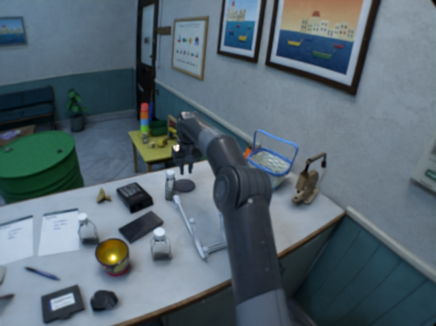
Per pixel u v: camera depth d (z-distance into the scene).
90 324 0.447
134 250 0.673
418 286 0.658
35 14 2.488
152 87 2.980
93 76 3.455
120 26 3.257
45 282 0.512
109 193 0.891
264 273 0.360
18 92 2.801
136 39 3.278
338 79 0.839
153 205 0.862
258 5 1.096
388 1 0.585
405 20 0.561
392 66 0.638
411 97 0.609
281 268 0.865
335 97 0.881
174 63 2.196
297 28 0.937
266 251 0.380
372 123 0.761
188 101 2.060
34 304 0.453
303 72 0.971
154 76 2.774
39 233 0.653
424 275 0.634
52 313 0.434
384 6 0.600
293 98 1.084
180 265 0.648
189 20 1.770
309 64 0.943
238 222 0.406
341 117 0.879
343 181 0.929
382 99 0.702
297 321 1.289
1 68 2.572
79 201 0.825
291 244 0.750
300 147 1.114
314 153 1.045
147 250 0.681
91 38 3.115
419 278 0.653
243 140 1.500
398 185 0.706
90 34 3.072
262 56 1.193
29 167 1.035
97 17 2.984
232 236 0.406
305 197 0.937
